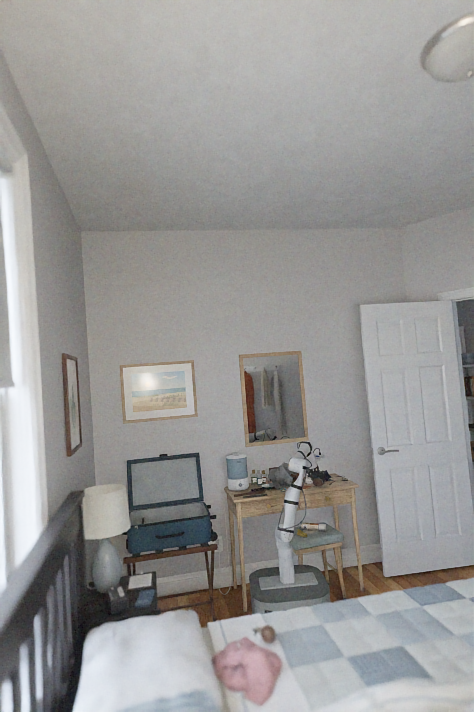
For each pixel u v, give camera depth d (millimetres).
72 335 2743
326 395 3792
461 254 3664
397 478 3539
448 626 1853
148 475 3411
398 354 3601
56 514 1653
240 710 1465
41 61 1688
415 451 3572
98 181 2678
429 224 3836
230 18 1550
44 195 2191
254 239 3753
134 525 2952
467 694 1302
